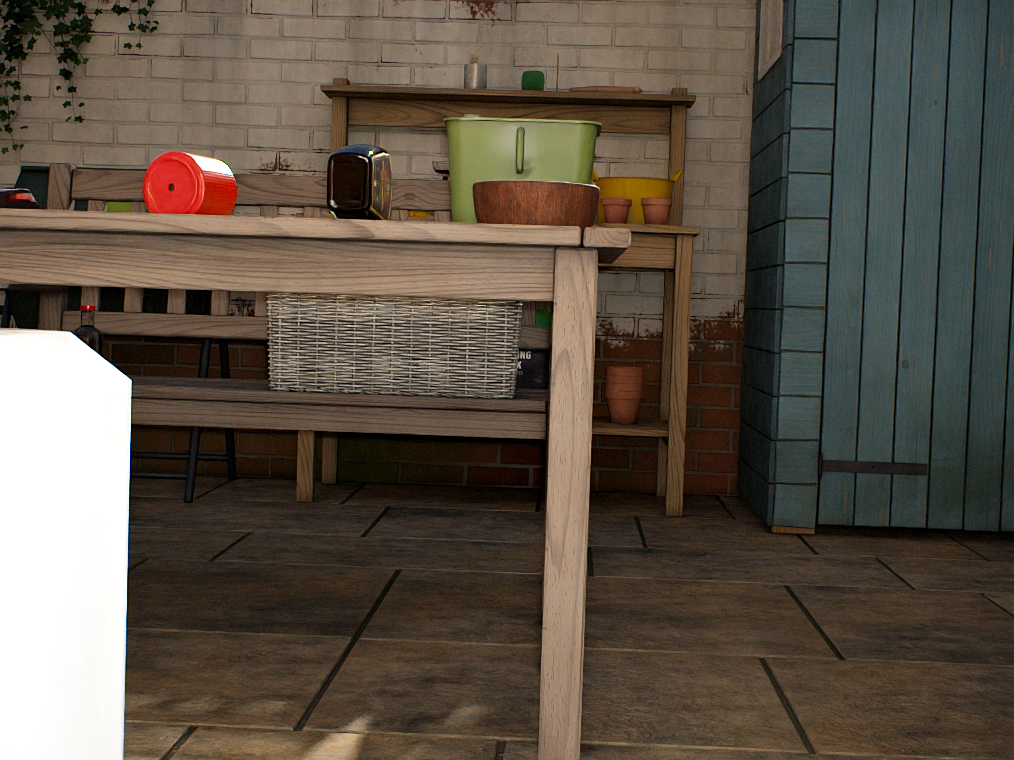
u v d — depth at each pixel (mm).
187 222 1959
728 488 5228
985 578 3744
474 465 5261
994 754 2235
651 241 4639
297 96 5226
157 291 4556
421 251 2004
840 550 4109
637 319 5214
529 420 3021
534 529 4304
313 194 3510
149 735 2185
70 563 362
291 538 4004
